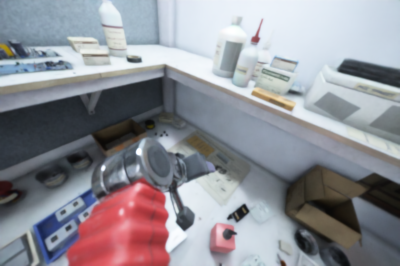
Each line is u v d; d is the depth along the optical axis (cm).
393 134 33.9
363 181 63.8
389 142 34.4
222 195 74.6
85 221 11.6
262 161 93.1
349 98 35.5
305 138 39.9
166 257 11.5
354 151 34.2
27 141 64.0
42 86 34.2
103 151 76.8
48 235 52.7
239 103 47.8
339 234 56.4
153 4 77.9
